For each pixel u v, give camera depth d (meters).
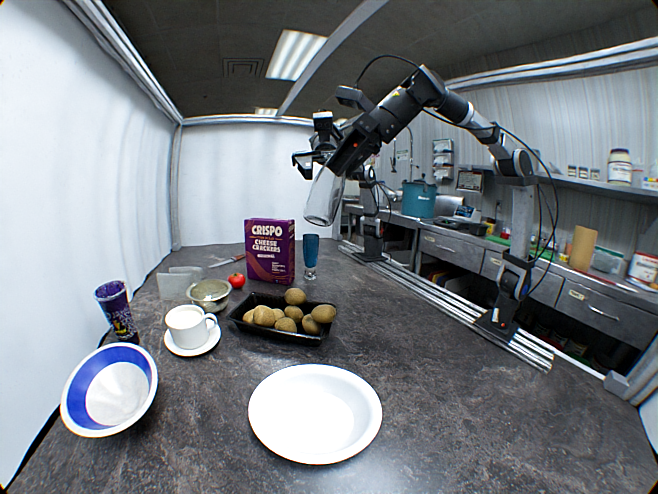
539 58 0.423
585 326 0.457
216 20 0.736
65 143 0.105
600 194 0.366
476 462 0.096
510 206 1.202
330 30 1.145
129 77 0.227
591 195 0.450
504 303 0.353
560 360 0.188
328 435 0.195
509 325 0.360
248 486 0.094
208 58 1.312
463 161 1.596
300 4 0.751
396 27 0.967
